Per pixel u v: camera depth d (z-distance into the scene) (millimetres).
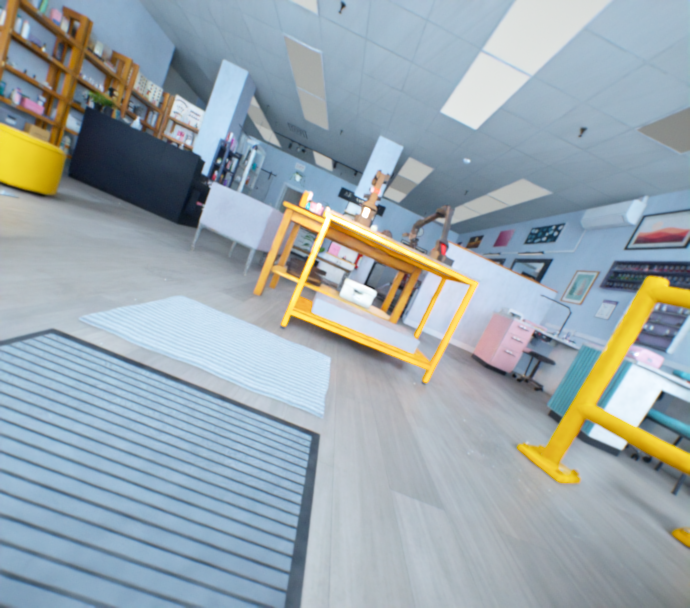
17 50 3455
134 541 451
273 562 507
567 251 4782
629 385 2187
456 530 777
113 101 4454
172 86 6829
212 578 449
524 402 2758
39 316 886
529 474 1299
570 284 4446
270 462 719
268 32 3943
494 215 6834
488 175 5120
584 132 3245
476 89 3307
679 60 2180
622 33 2171
